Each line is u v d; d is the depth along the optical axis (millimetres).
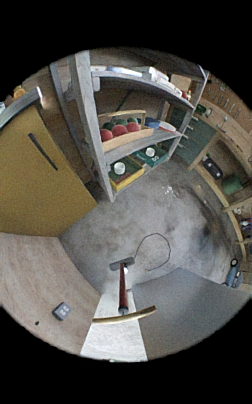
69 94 119
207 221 833
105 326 313
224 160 678
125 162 949
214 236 747
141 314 114
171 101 385
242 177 455
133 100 401
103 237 780
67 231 781
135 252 734
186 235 782
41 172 214
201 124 460
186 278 423
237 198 692
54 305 150
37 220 336
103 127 422
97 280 614
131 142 477
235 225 631
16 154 92
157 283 527
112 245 755
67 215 553
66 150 504
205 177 936
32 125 78
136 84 127
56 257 521
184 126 552
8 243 162
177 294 299
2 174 76
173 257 701
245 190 462
